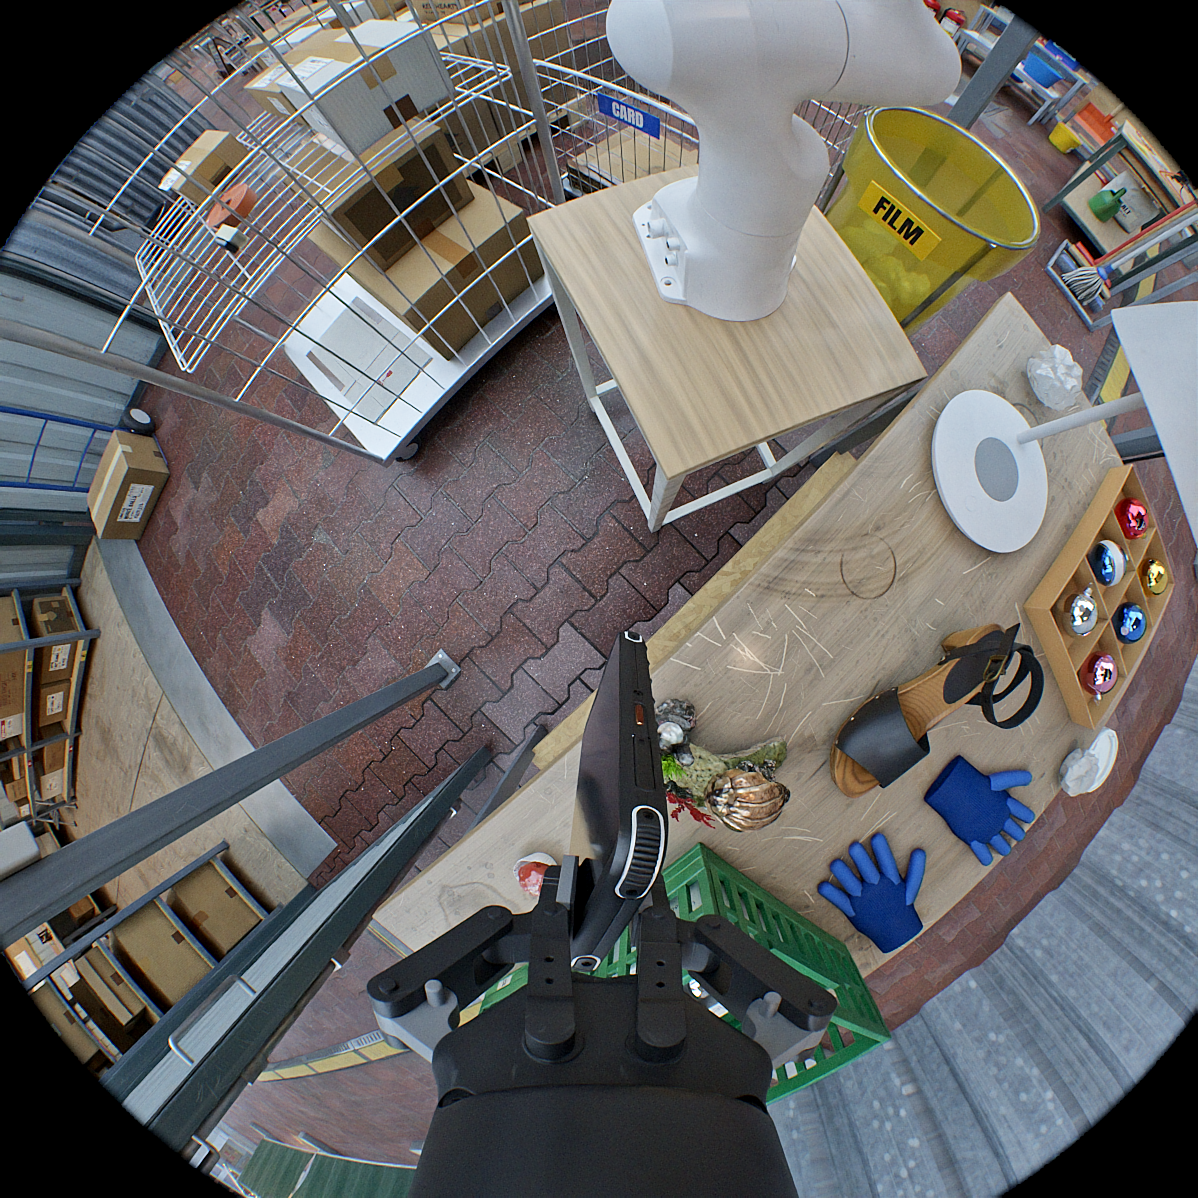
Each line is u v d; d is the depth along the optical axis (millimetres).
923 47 82
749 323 454
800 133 207
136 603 1405
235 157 374
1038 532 399
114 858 244
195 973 868
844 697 426
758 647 427
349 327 1099
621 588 1291
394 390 1108
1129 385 1096
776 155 208
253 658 1379
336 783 1395
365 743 1373
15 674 870
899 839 435
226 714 1403
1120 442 660
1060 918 296
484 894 465
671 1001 87
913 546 411
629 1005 91
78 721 1521
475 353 1097
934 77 105
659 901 148
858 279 439
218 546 1357
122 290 1172
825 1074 287
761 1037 81
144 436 1271
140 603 1403
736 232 316
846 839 438
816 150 217
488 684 1332
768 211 277
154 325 1138
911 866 424
